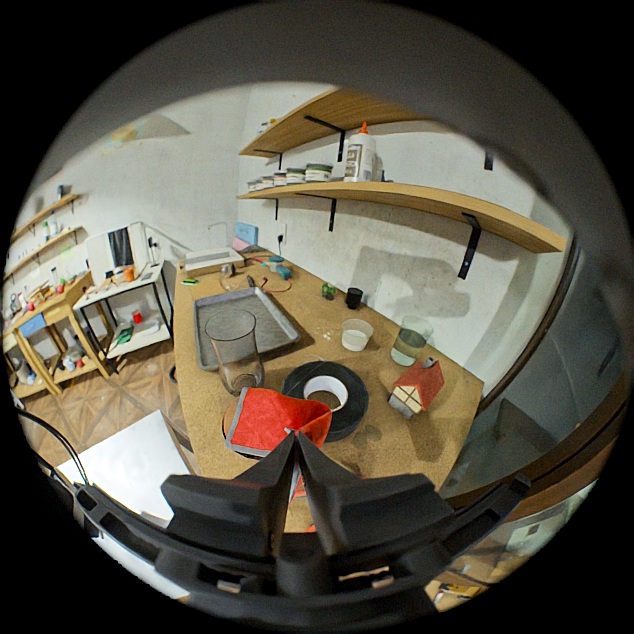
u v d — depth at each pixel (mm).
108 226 764
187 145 892
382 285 567
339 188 328
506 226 151
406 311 522
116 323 1117
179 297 539
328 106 295
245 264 875
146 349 1261
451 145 252
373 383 349
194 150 964
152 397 913
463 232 328
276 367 358
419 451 224
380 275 563
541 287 206
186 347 358
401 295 522
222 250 946
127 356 1116
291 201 825
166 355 1275
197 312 465
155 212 1050
